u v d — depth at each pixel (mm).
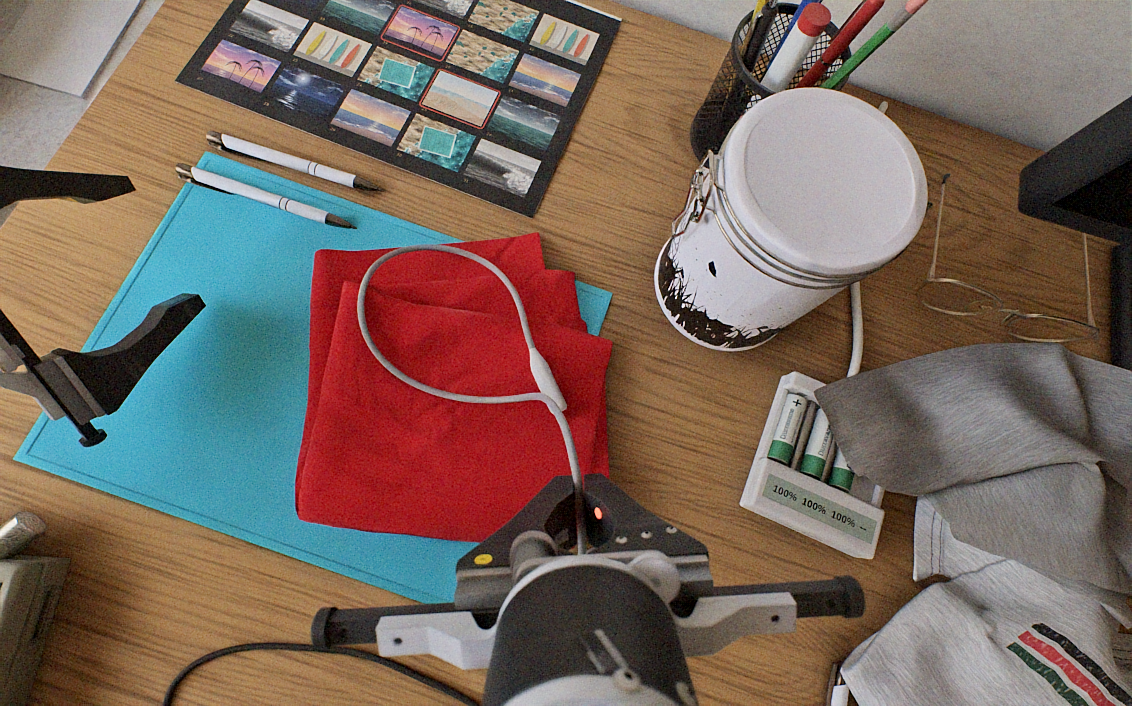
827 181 289
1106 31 415
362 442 356
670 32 495
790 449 383
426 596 354
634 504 236
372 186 421
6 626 303
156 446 363
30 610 318
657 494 386
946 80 490
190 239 402
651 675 126
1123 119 285
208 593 345
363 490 347
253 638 341
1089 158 298
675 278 385
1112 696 320
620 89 474
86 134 419
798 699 360
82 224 400
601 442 376
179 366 378
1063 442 368
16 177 291
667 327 420
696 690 356
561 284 405
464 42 470
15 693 313
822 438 386
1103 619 338
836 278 283
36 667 326
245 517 357
